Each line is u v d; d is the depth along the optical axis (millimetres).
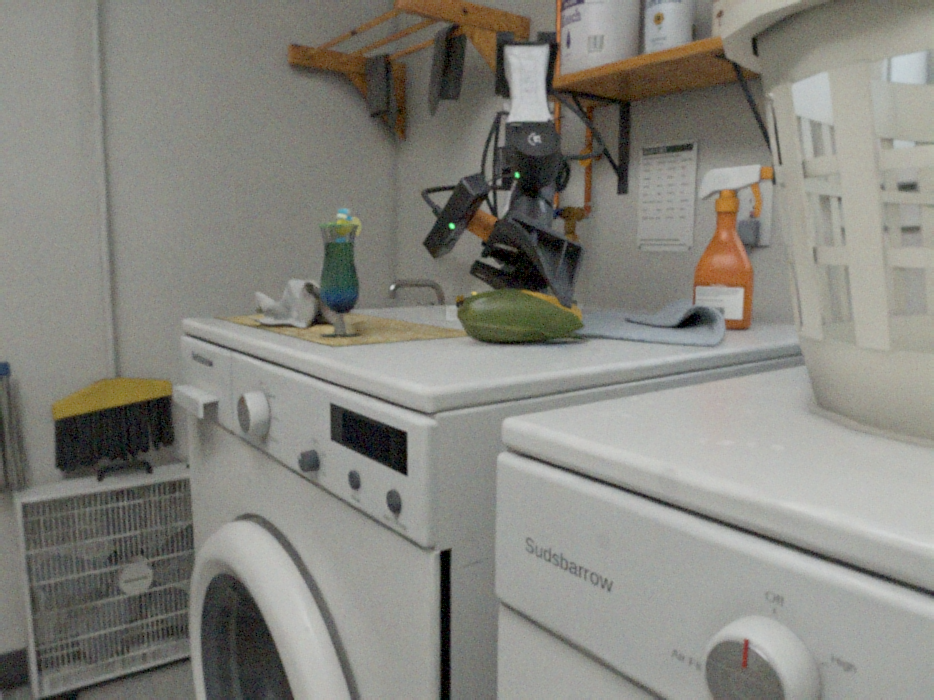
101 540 1729
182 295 1909
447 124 2020
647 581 397
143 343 1863
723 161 1341
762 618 336
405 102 2181
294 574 787
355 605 703
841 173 435
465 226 863
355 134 2155
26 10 1614
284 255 2067
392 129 2049
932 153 386
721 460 396
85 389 1729
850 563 312
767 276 1289
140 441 1821
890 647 293
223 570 900
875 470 378
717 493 361
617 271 1570
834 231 608
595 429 464
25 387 1709
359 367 665
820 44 430
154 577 1947
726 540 355
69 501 1676
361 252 2215
